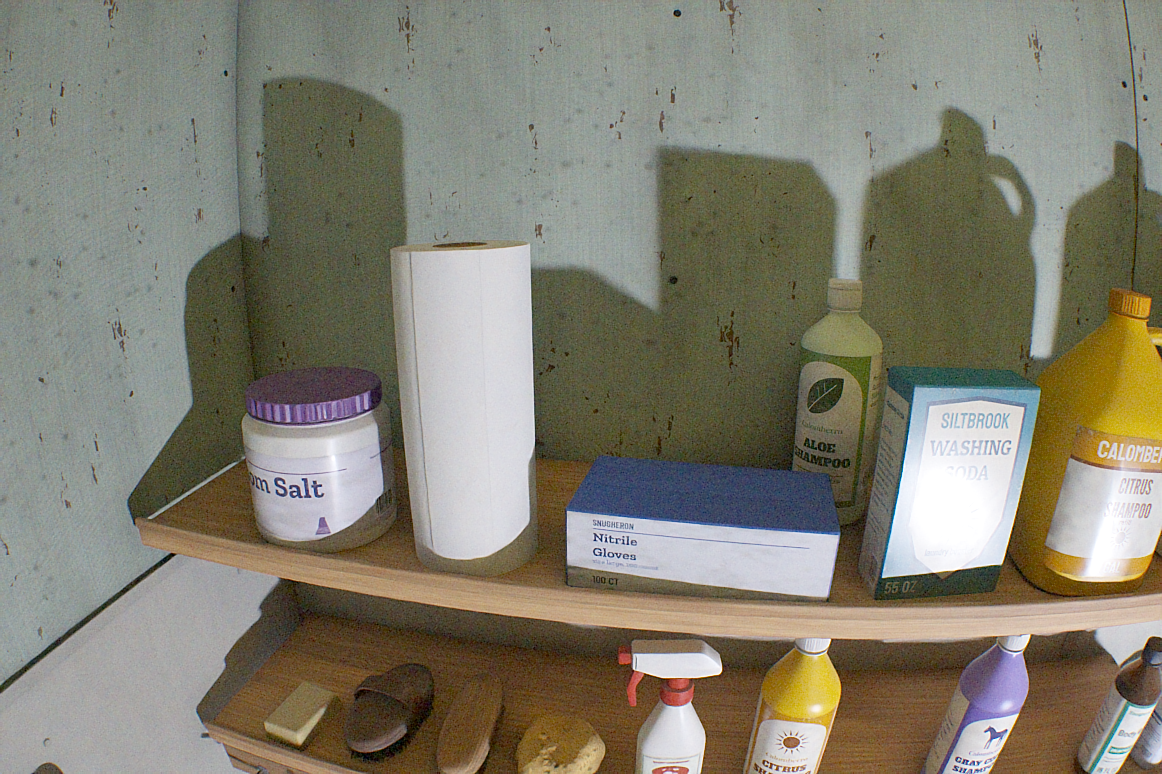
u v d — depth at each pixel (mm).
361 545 631
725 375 776
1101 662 736
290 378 653
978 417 461
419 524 588
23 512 510
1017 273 662
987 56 597
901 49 622
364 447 610
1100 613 445
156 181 675
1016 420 457
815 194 695
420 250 518
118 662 620
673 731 620
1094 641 751
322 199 818
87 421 602
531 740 679
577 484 770
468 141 759
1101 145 586
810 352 618
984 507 481
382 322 849
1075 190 613
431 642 949
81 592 582
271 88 787
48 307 539
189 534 623
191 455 779
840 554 595
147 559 693
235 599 855
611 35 690
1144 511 425
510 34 711
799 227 710
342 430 593
